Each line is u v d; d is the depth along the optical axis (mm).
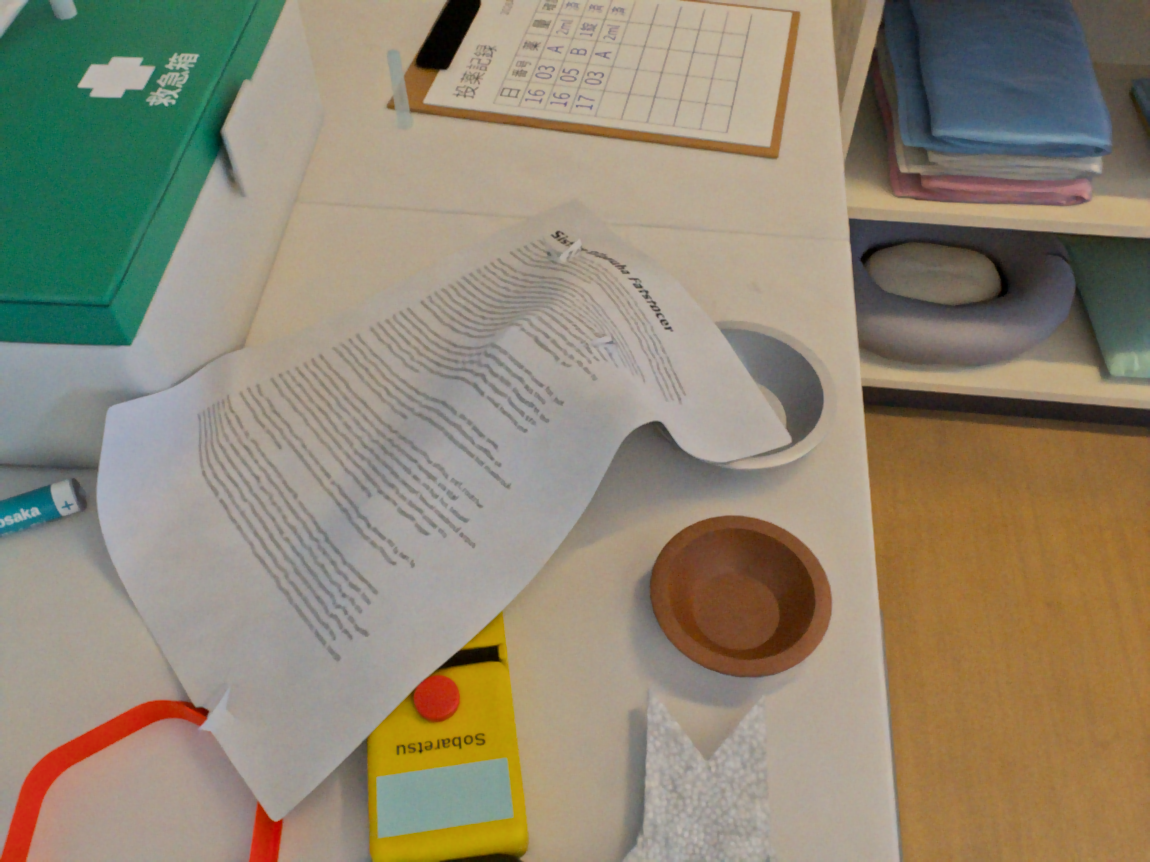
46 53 448
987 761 1214
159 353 394
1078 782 1198
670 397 423
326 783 358
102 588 407
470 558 378
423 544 381
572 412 378
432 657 355
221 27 460
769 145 575
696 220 542
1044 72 1199
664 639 391
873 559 413
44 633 395
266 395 466
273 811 335
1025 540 1405
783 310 500
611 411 369
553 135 590
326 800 354
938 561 1385
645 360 426
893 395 1533
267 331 494
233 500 432
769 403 461
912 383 1457
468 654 368
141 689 380
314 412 462
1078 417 1524
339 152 582
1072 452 1498
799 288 510
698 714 372
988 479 1469
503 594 371
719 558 406
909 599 1349
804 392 456
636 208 549
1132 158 1273
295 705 359
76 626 397
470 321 484
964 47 1231
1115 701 1259
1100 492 1453
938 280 1487
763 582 403
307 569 402
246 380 465
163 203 392
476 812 326
